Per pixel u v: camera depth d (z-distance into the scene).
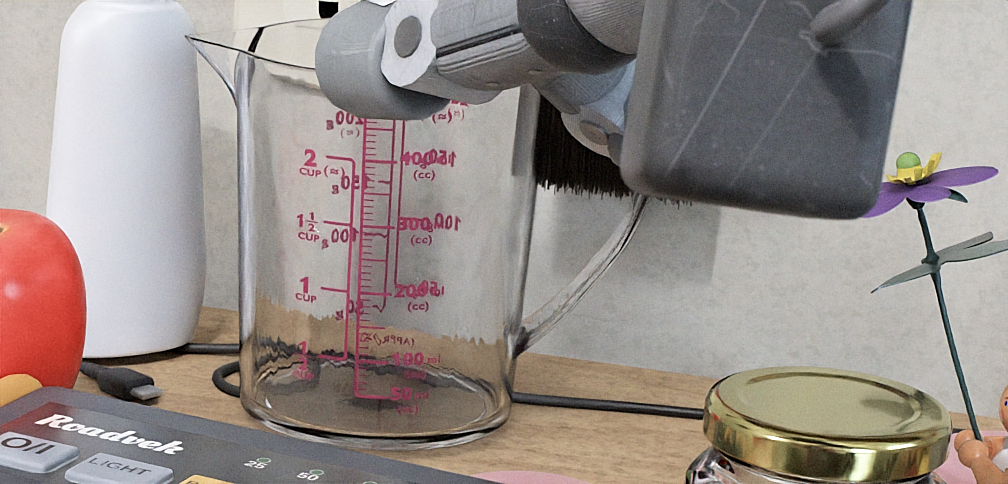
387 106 0.413
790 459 0.494
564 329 0.812
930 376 0.766
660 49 0.224
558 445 0.711
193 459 0.593
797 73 0.220
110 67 0.741
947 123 0.742
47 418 0.620
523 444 0.711
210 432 0.612
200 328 0.815
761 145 0.221
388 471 0.587
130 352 0.772
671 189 0.223
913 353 0.766
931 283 0.758
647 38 0.234
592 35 0.369
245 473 0.584
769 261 0.777
